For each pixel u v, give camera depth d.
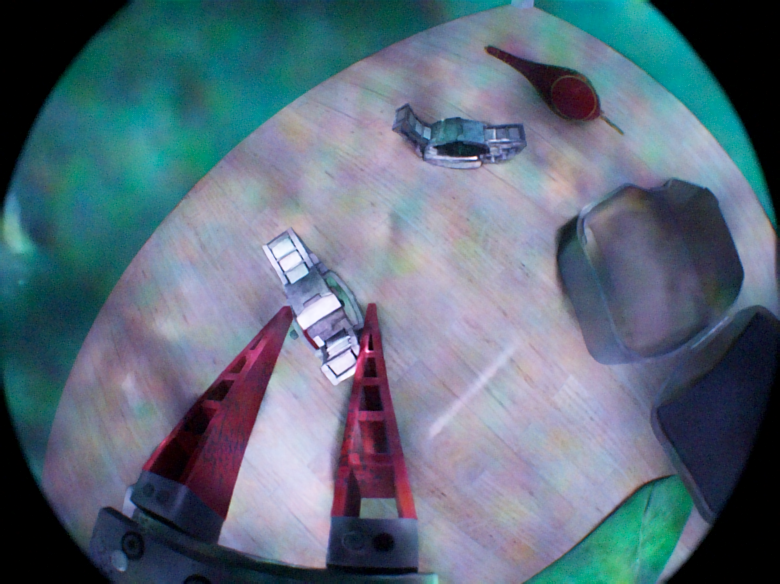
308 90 0.227
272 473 0.154
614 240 0.155
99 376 0.183
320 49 0.196
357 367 0.105
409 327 0.168
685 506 0.099
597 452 0.136
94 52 0.062
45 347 0.146
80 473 0.160
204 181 0.215
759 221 0.146
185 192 0.211
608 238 0.158
